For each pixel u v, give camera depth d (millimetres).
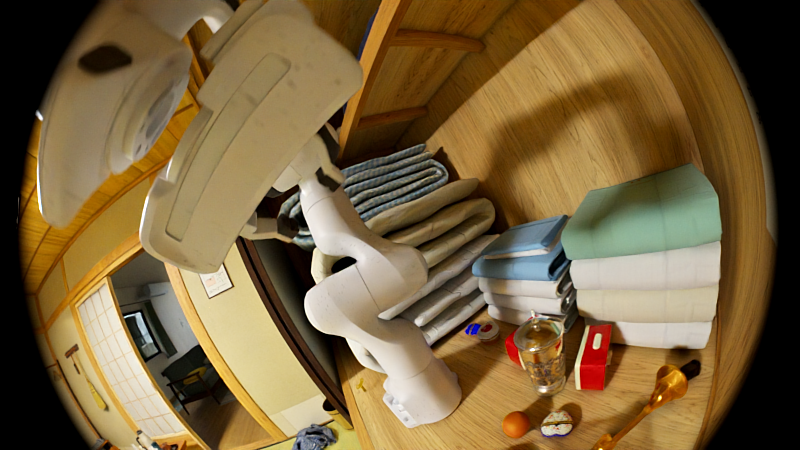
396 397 393
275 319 585
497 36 475
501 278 535
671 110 184
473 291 768
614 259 258
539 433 215
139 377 710
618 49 224
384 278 371
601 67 292
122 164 58
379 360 379
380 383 570
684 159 199
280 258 1008
